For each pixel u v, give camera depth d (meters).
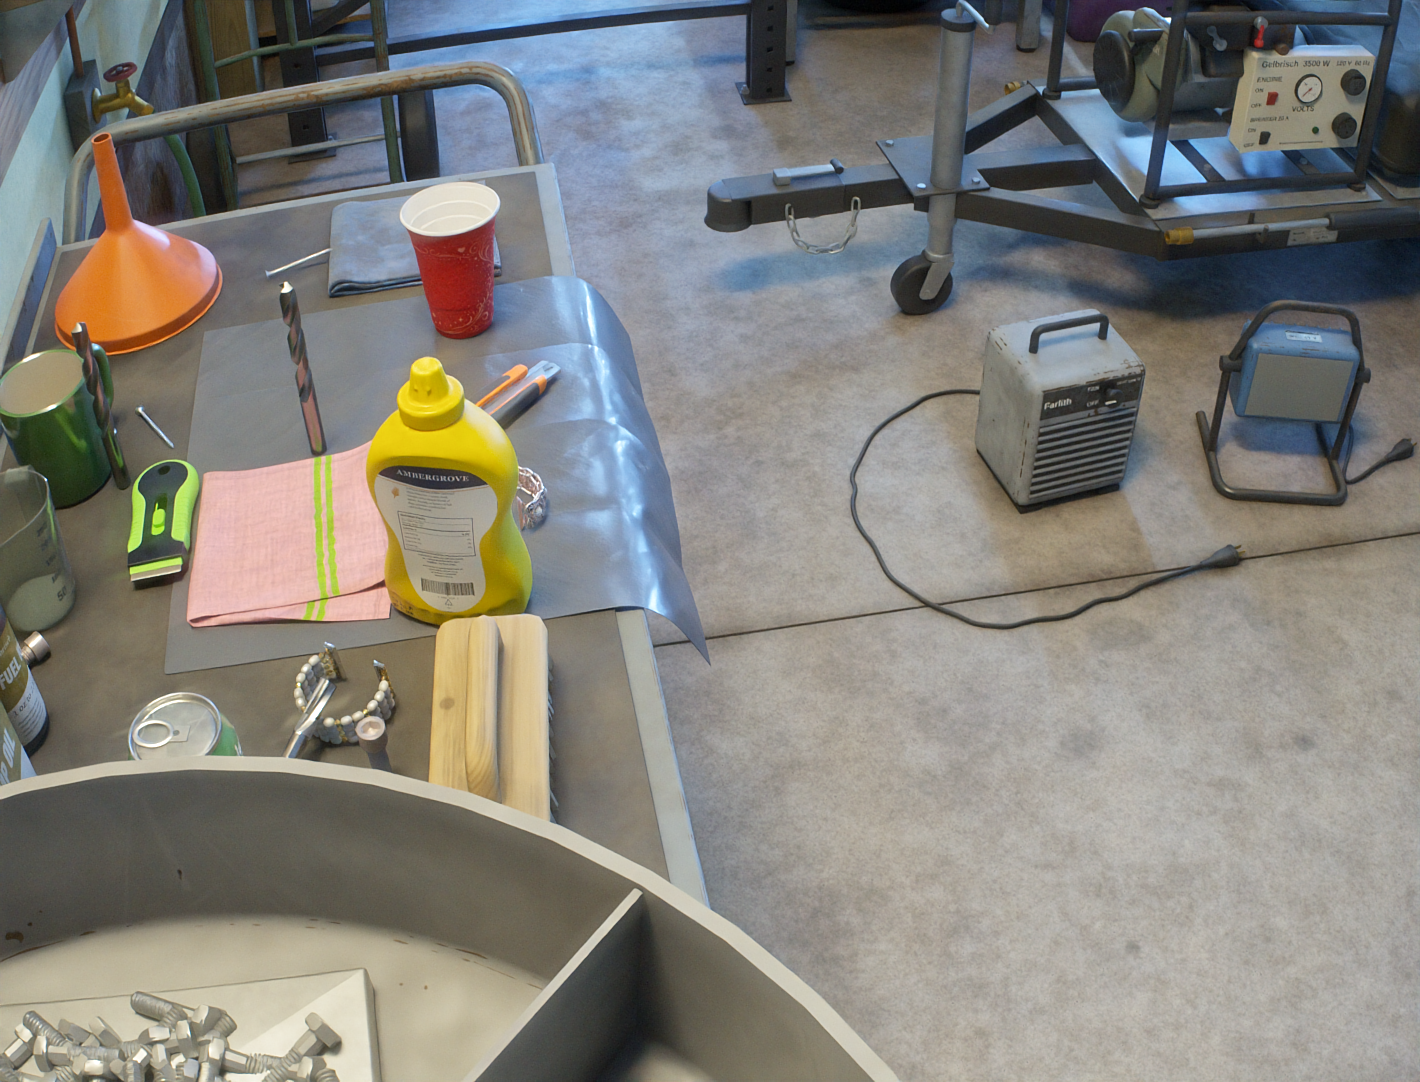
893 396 2.590
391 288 1.281
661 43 3.544
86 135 2.100
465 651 0.929
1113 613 2.249
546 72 3.432
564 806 0.910
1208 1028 1.770
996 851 1.951
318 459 1.120
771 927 1.866
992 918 1.880
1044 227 2.579
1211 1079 1.721
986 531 2.364
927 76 3.444
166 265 1.235
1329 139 2.576
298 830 0.515
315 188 3.065
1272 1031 1.765
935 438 2.516
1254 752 2.070
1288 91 2.478
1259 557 2.348
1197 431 2.552
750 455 2.474
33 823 0.495
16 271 1.801
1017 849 1.954
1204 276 2.889
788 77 3.419
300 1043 0.488
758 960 0.456
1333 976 1.818
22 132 1.820
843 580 2.283
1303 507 2.427
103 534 1.065
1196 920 1.879
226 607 1.005
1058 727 2.096
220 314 1.259
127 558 1.048
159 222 2.762
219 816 0.511
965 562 2.316
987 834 1.970
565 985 0.451
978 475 2.454
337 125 3.264
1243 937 1.861
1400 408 2.626
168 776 0.499
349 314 1.255
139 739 0.778
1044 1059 1.743
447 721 0.890
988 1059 1.743
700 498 2.401
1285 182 2.597
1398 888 1.910
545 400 1.174
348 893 0.531
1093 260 2.909
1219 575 2.311
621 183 3.065
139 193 2.589
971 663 2.175
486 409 1.151
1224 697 2.139
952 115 2.467
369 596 1.022
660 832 0.903
